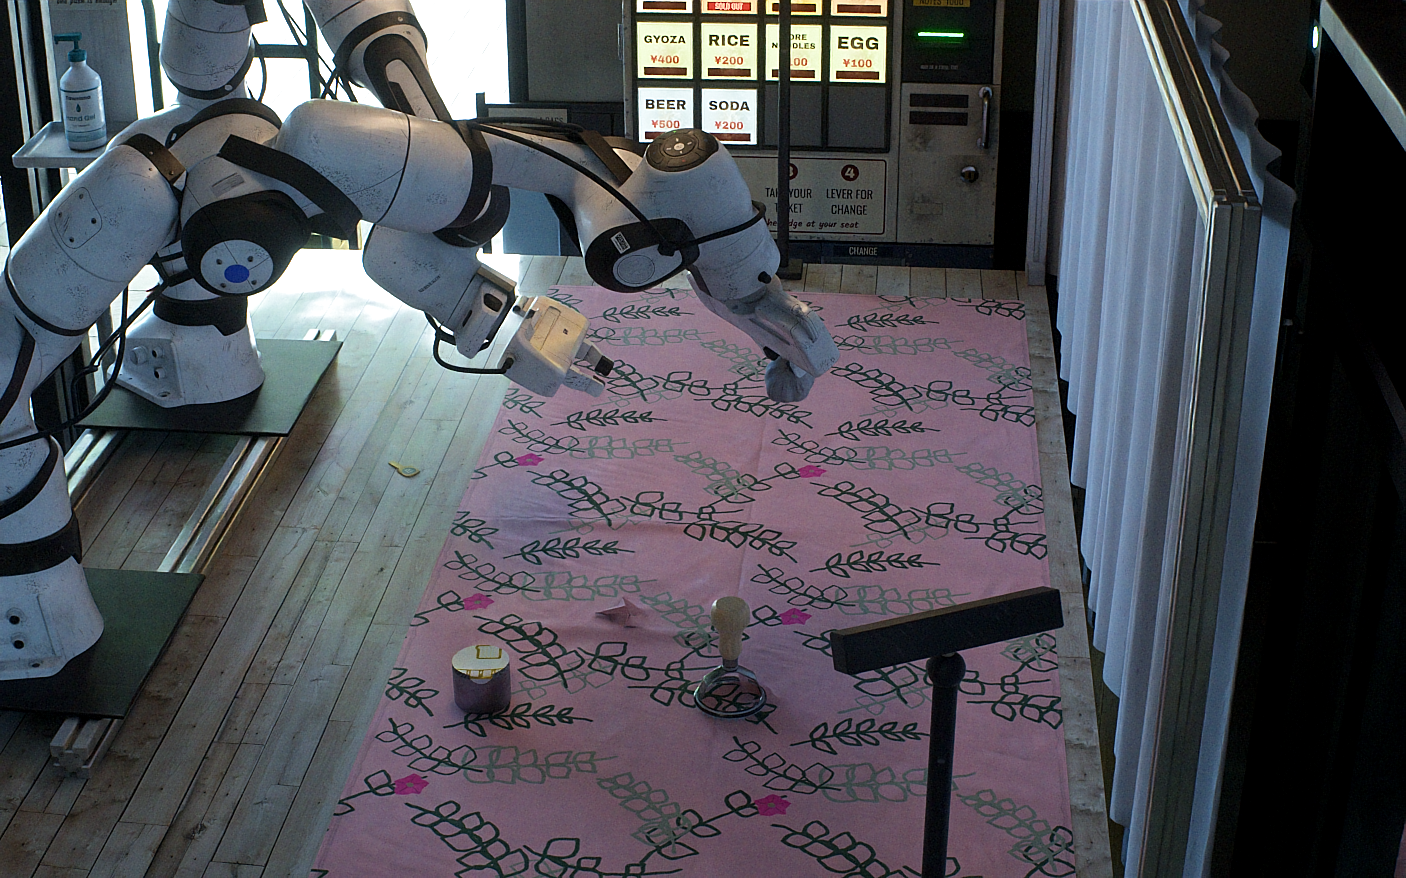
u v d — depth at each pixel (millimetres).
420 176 2057
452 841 2080
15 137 4072
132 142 2060
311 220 2121
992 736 2231
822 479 2754
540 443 2854
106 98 3877
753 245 2201
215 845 2074
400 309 3266
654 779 2172
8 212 4141
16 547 2230
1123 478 2273
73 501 2657
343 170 2032
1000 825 2092
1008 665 2354
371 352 3124
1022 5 3840
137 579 2447
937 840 1596
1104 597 2349
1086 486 2721
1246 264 1346
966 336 3153
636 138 3607
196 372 2852
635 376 3039
